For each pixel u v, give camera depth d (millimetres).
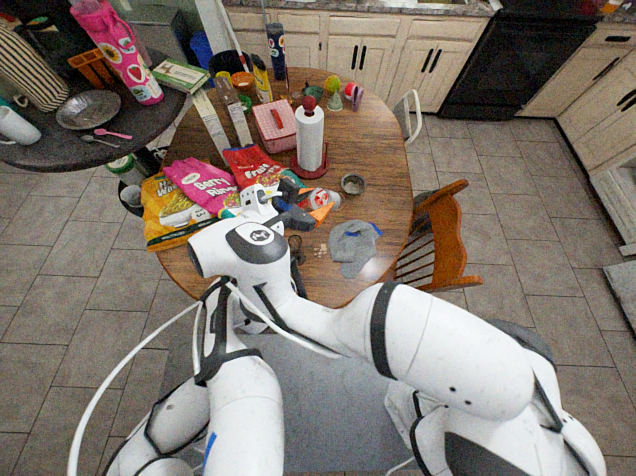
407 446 743
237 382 343
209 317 454
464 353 218
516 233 1891
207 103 939
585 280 1736
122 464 422
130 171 1305
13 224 1833
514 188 2084
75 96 868
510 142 2326
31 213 1878
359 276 941
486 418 220
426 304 254
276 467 275
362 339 262
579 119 2154
